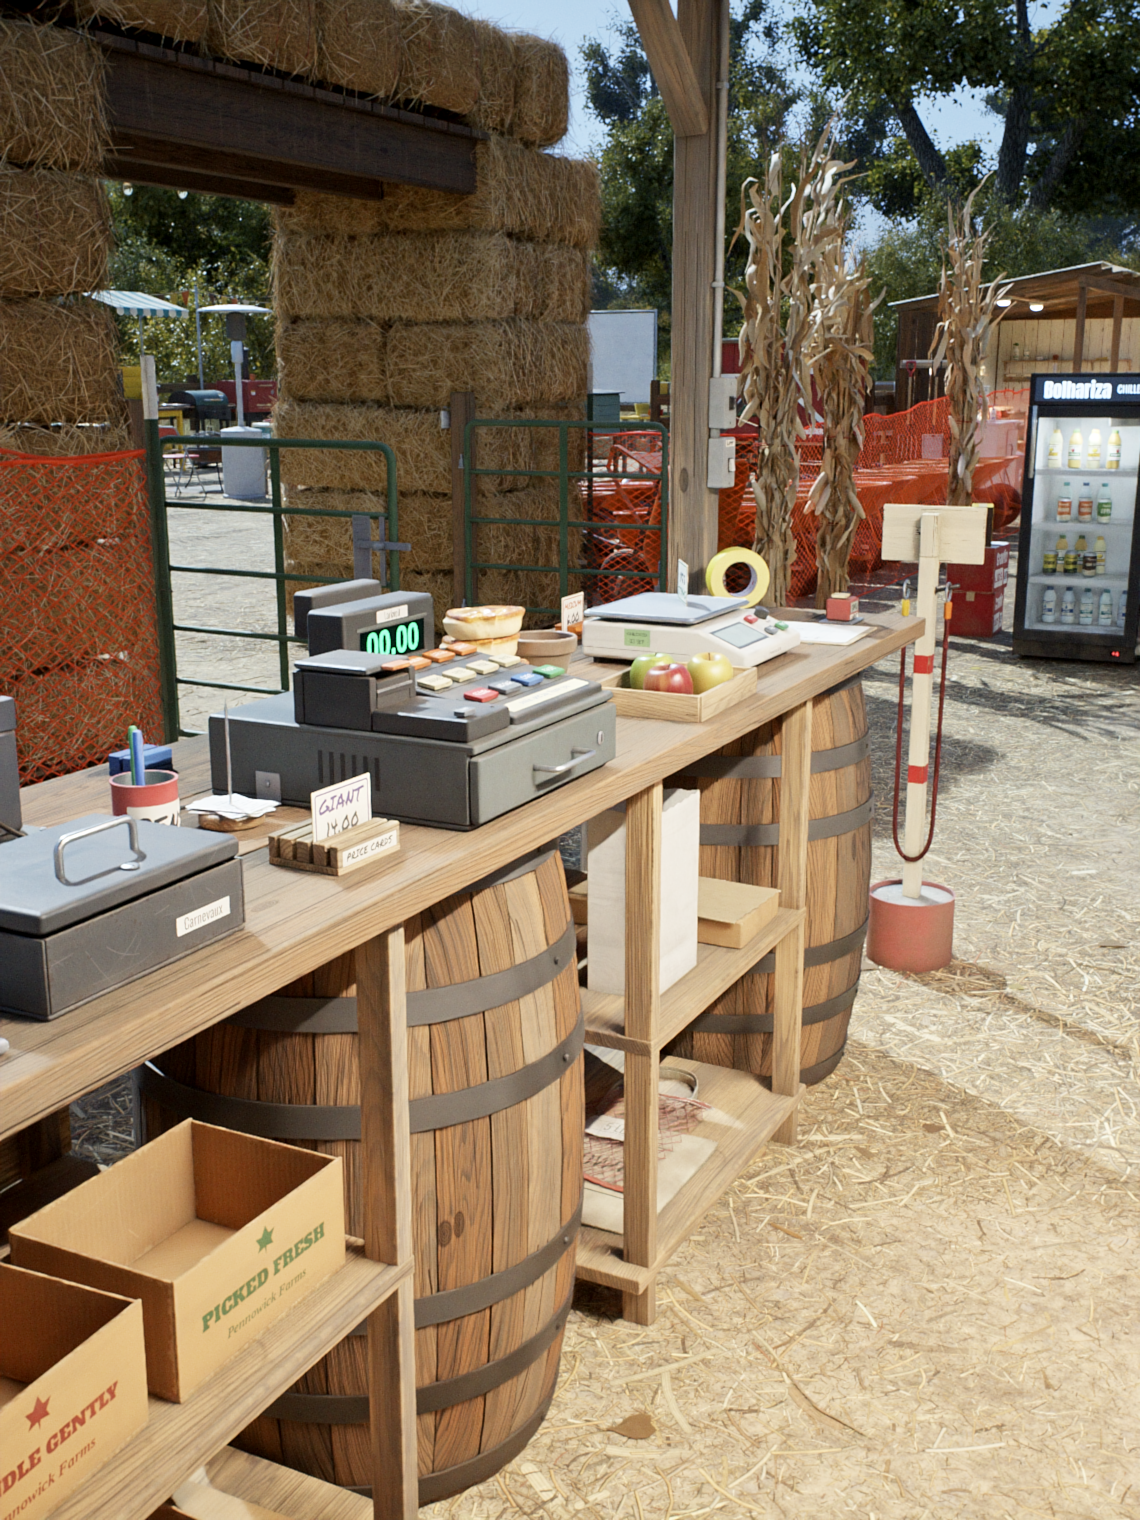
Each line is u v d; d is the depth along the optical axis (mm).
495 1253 1991
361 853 1679
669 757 2208
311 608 2034
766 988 3119
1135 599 7675
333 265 8004
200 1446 1473
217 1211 1829
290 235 8044
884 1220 2759
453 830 1813
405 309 7883
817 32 47944
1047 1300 2528
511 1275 2013
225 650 8319
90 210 5298
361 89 6612
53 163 5215
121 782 1702
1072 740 6304
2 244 4972
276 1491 1955
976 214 36423
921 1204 2812
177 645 8480
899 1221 2756
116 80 5429
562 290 8237
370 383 8052
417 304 7829
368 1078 1720
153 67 5576
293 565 8488
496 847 1791
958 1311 2497
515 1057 1960
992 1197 2837
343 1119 1872
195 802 1843
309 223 8038
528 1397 2129
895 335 37354
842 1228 2733
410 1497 1840
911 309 20564
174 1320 1507
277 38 6056
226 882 1461
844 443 8955
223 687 5834
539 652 2478
